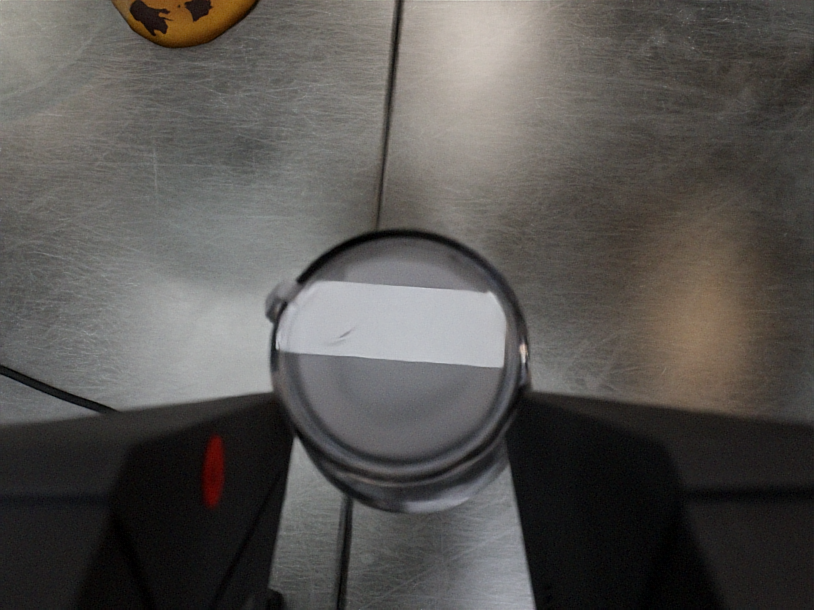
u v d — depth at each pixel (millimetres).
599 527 79
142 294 366
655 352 348
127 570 59
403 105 388
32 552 52
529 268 362
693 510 56
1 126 395
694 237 362
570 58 392
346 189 377
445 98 388
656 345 349
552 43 395
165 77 399
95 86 399
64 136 391
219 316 361
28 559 52
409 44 398
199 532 79
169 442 69
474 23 400
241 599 100
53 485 55
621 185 371
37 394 355
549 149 378
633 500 68
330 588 326
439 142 382
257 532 111
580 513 88
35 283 370
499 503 333
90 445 59
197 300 364
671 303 354
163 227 375
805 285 354
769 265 357
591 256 362
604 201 369
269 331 358
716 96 382
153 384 354
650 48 391
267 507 119
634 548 68
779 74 384
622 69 389
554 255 363
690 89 384
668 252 361
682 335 350
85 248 374
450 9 403
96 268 371
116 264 371
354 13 405
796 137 374
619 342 350
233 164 383
